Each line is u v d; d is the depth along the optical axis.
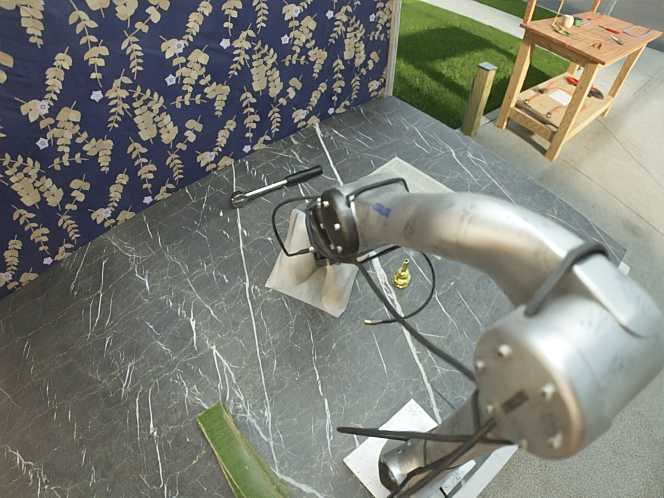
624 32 2.139
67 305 0.668
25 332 0.621
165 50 0.624
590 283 0.125
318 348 0.628
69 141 0.600
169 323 0.653
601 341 0.110
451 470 0.383
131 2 0.513
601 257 0.133
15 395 0.537
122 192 0.767
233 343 0.631
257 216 0.824
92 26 0.495
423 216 0.197
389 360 0.613
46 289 0.692
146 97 0.664
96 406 0.542
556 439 0.108
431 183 0.894
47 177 0.607
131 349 0.616
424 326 0.653
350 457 0.500
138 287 0.702
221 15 0.650
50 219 0.665
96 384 0.567
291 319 0.663
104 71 0.565
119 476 0.471
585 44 1.825
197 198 0.864
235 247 0.768
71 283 0.704
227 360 0.611
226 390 0.577
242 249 0.764
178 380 0.584
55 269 0.727
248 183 0.895
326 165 0.936
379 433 0.232
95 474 0.468
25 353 0.592
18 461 0.468
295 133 1.030
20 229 0.620
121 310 0.667
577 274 0.129
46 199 0.632
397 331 0.647
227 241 0.778
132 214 0.825
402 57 3.422
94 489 0.453
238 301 0.685
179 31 0.616
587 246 0.129
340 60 0.953
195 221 0.816
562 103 2.530
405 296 0.693
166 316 0.662
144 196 0.819
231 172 0.923
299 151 0.975
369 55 1.010
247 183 0.895
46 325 0.635
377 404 0.565
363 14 0.885
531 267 0.151
